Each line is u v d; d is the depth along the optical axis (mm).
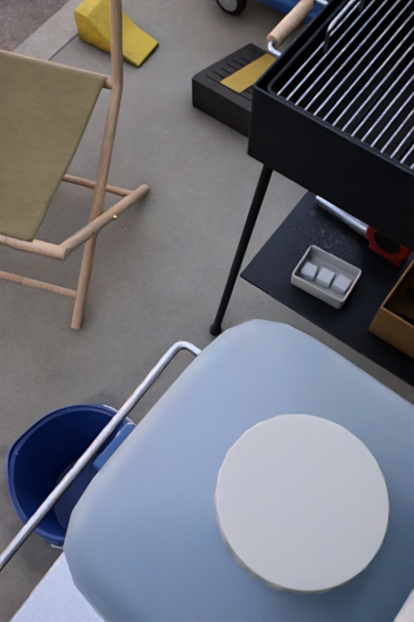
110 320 1595
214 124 1837
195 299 1619
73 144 1361
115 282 1637
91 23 1873
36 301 1615
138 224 1705
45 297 1619
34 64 1427
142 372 1542
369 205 940
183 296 1623
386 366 1275
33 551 1383
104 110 1855
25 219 1282
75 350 1564
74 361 1552
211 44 1956
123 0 2025
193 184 1756
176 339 1576
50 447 1340
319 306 1326
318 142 906
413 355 1271
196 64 1925
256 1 2027
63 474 1442
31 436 1256
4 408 1506
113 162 1784
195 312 1605
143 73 1910
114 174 1768
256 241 1687
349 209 974
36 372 1541
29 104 1398
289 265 1364
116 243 1682
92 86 1407
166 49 1947
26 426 1489
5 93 1408
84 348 1566
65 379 1534
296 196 1743
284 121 916
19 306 1609
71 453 1420
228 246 1680
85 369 1545
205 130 1829
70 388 1526
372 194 918
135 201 1632
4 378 1535
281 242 1386
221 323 1538
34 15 1997
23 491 1255
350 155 887
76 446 1406
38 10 2006
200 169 1776
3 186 1319
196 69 1917
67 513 1410
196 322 1594
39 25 1981
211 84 1765
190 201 1735
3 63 1431
